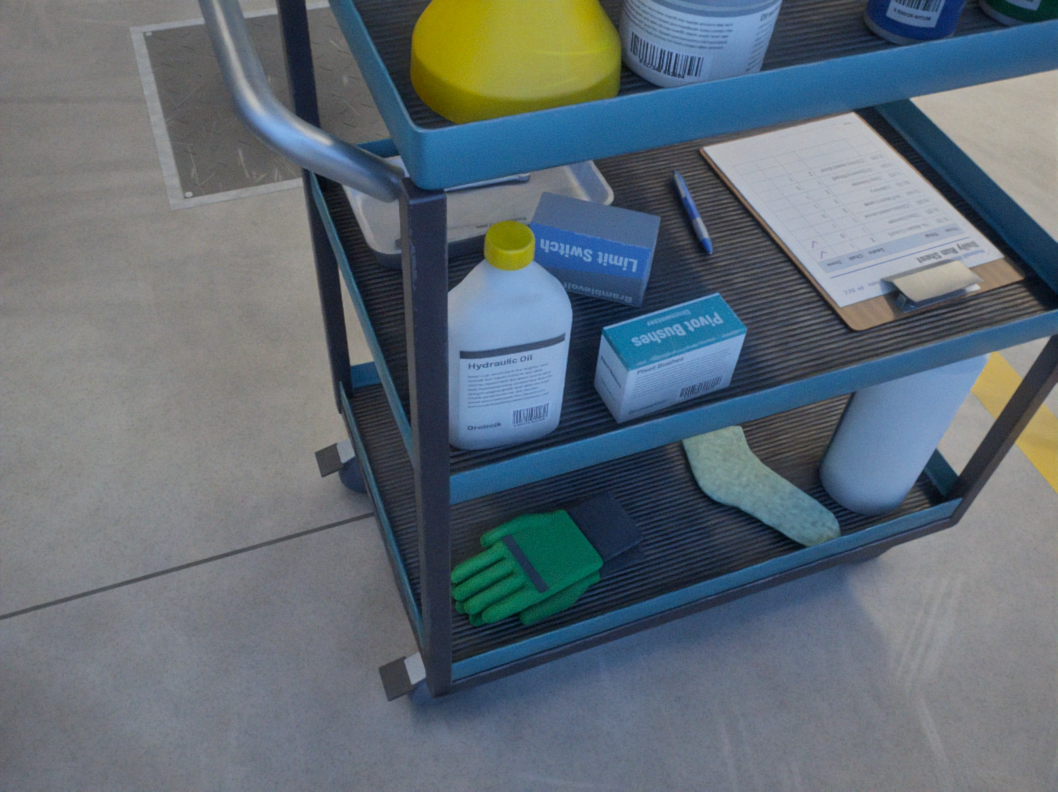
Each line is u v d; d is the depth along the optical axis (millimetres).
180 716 1247
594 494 1295
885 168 1179
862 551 1279
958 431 1612
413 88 653
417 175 585
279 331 1671
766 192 1137
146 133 1993
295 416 1558
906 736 1281
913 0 694
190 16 2276
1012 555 1466
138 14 2269
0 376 1578
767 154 1183
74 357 1611
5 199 1845
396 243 1047
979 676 1340
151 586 1359
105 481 1463
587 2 619
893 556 1454
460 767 1226
